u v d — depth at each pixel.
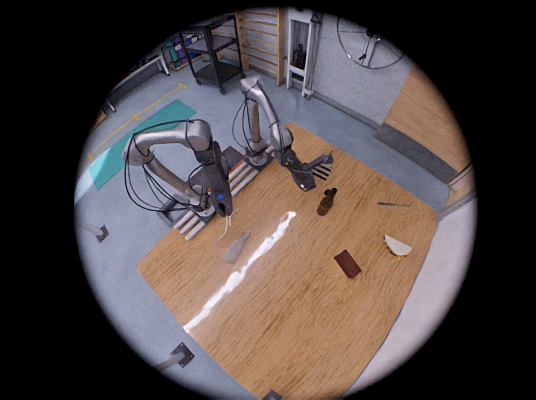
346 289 0.769
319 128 2.363
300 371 0.639
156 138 0.453
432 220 0.894
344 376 0.622
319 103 2.588
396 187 0.981
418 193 1.941
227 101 2.640
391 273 0.791
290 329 0.708
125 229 1.805
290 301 0.755
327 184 0.992
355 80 2.054
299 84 2.660
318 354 0.665
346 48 1.816
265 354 0.669
